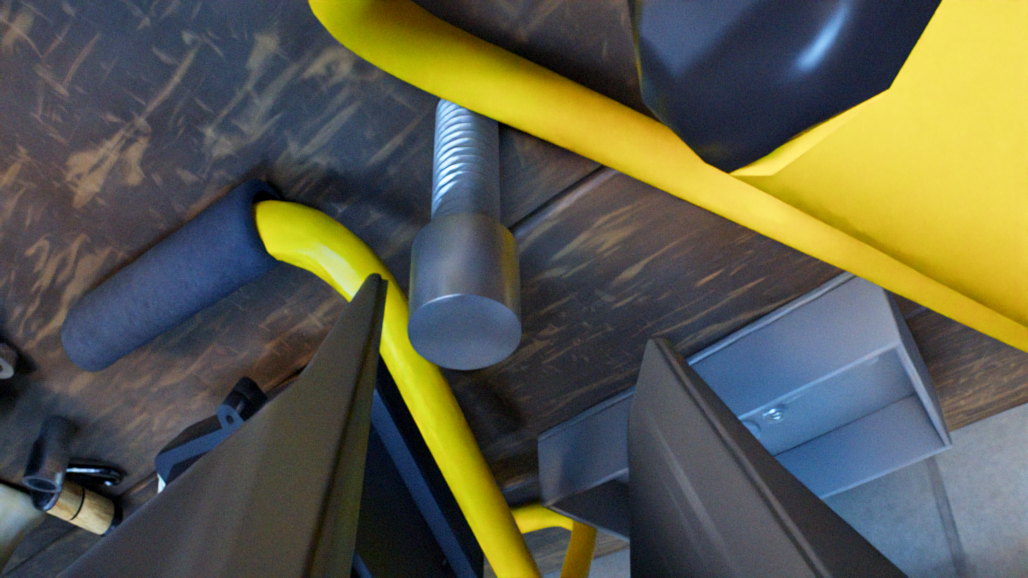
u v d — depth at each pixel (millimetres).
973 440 408
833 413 366
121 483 414
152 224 232
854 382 339
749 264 265
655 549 84
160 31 175
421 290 158
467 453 230
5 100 187
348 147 212
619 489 415
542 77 181
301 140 208
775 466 70
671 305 284
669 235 250
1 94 185
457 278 155
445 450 226
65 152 204
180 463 289
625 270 265
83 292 260
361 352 67
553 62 191
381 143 211
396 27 152
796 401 351
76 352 243
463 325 162
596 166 223
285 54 184
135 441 367
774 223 203
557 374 323
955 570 390
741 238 253
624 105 204
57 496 374
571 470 345
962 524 396
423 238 165
